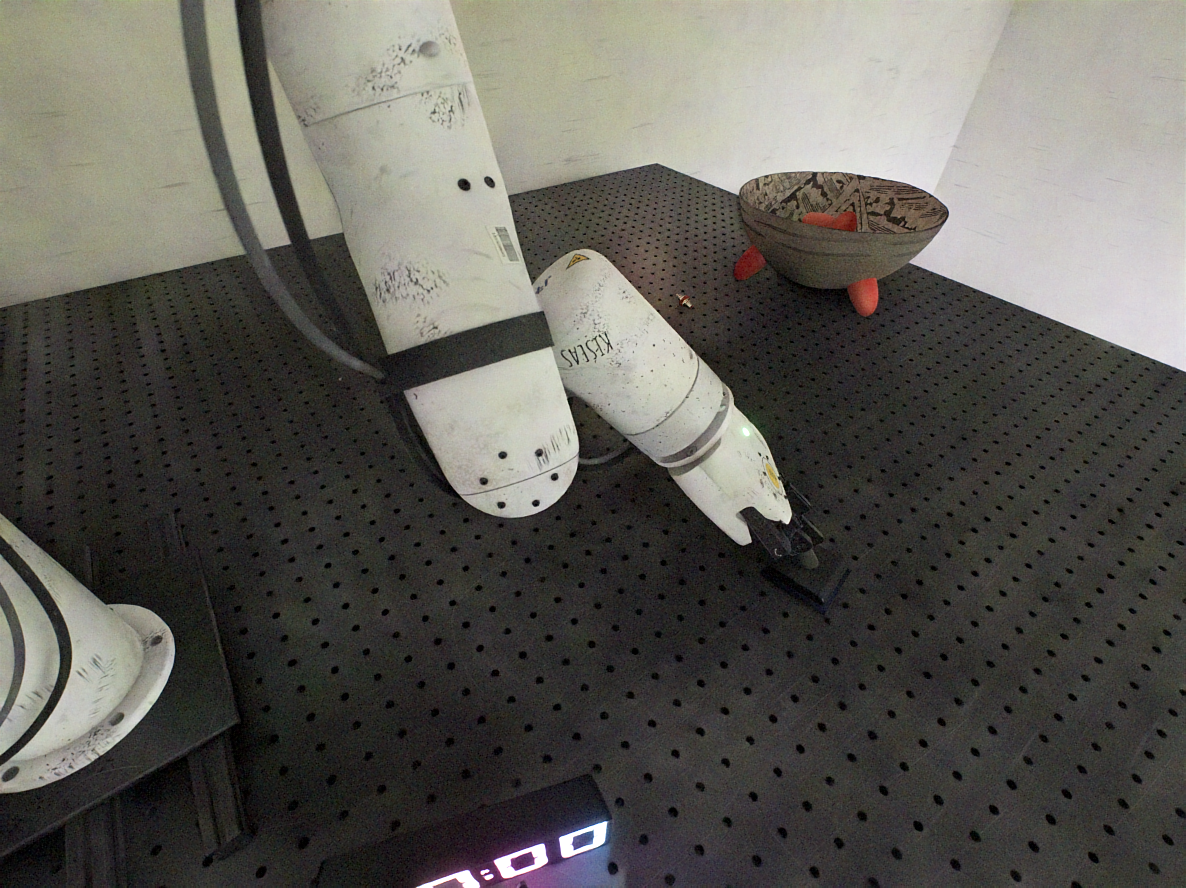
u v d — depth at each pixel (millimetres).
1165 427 653
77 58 818
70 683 334
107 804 342
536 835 296
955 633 454
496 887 328
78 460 582
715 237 1044
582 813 305
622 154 1483
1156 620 466
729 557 505
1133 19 1938
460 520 532
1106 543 525
